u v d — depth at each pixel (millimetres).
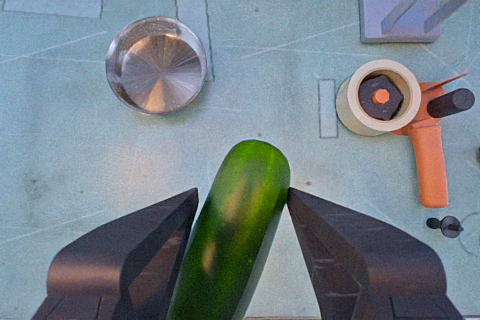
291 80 439
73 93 438
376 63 387
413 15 423
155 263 110
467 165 428
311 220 107
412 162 428
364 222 89
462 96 380
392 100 396
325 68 440
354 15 447
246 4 448
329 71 440
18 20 447
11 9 449
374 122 380
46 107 436
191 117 435
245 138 432
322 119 434
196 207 142
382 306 65
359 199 424
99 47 444
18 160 430
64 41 444
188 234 129
